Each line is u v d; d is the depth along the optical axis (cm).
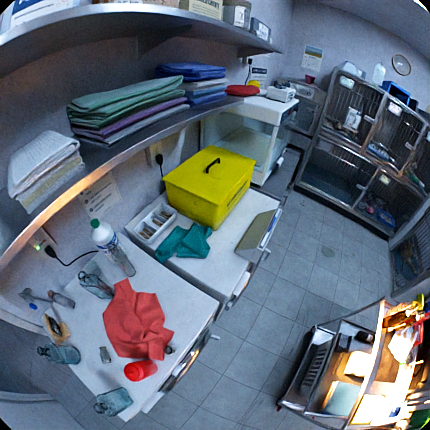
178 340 49.6
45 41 9.6
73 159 25.7
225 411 76.6
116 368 39.2
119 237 74.1
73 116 32.6
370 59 101.4
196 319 55.0
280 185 105.3
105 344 44.2
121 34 28.4
